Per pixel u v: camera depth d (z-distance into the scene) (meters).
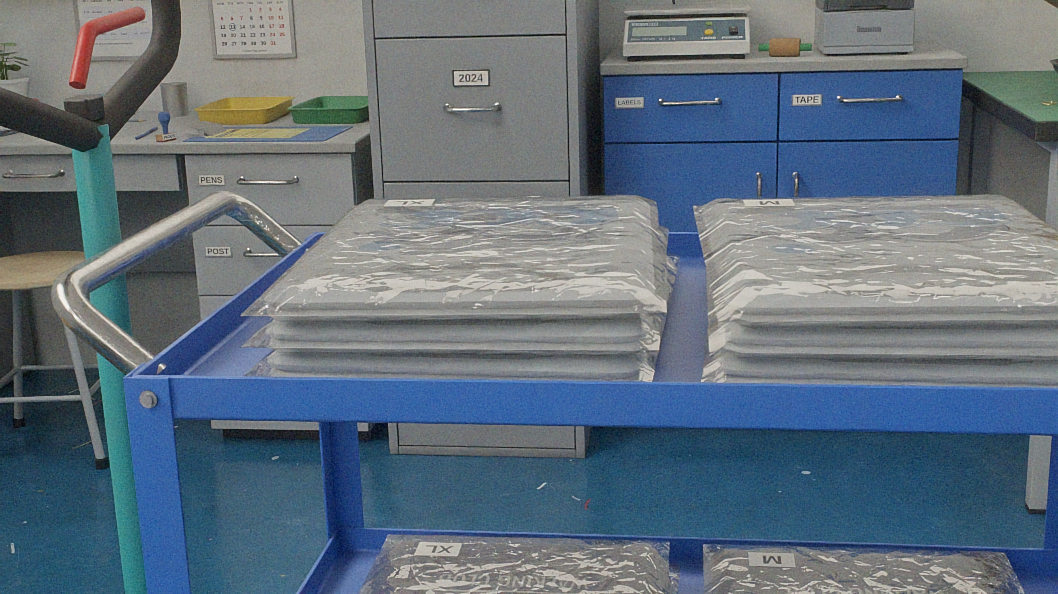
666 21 3.098
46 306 3.868
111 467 1.191
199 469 3.102
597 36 3.385
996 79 3.168
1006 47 3.341
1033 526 2.683
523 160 2.926
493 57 2.875
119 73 3.654
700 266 1.323
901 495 2.844
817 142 3.006
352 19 3.532
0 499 2.970
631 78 3.019
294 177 3.039
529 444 3.103
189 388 0.944
